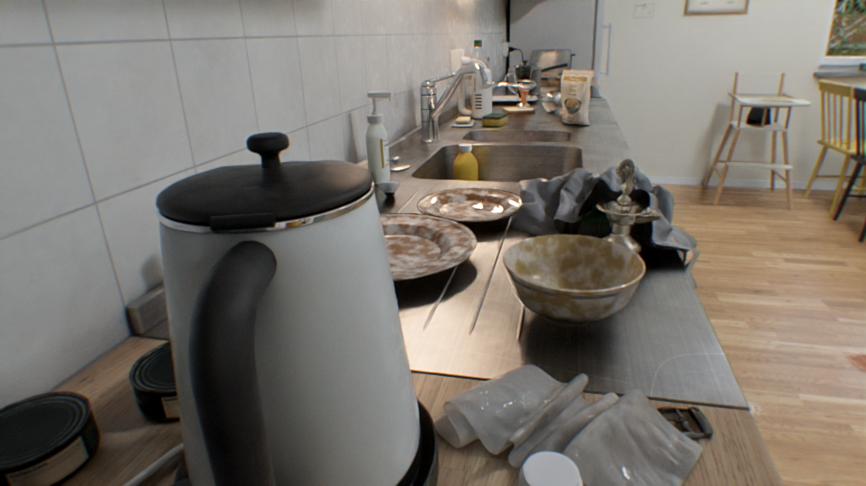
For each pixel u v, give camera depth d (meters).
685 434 0.387
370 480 0.300
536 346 0.515
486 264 0.702
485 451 0.386
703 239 3.110
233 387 0.188
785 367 1.909
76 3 0.468
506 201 0.919
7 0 0.407
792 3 3.610
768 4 3.648
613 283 0.587
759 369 1.904
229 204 0.246
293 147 0.870
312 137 0.933
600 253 0.608
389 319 0.306
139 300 0.555
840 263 2.733
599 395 0.442
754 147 4.007
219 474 0.199
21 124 0.426
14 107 0.420
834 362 1.923
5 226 0.419
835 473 1.437
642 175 0.781
